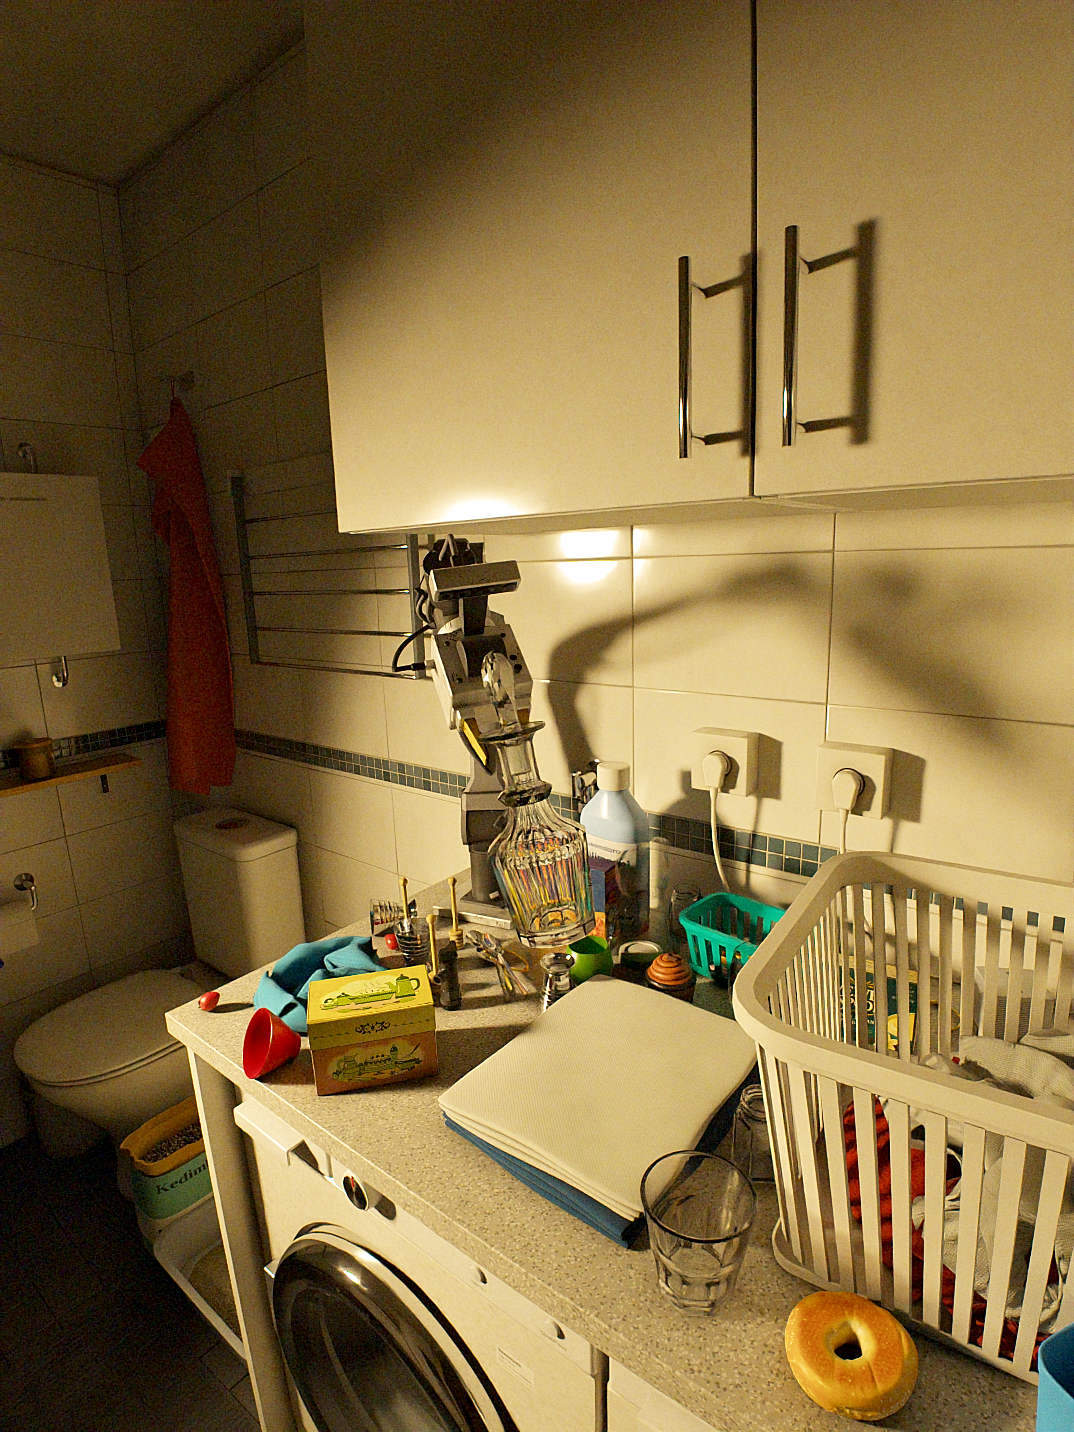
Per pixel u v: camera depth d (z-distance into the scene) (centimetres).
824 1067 46.7
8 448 174.5
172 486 173.1
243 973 182.6
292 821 186.8
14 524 165.7
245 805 200.3
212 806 212.5
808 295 60.4
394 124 83.9
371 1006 79.3
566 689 125.4
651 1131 65.8
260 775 192.4
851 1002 83.3
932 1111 44.5
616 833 106.9
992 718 86.7
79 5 121.5
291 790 184.4
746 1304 53.9
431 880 156.9
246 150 151.1
